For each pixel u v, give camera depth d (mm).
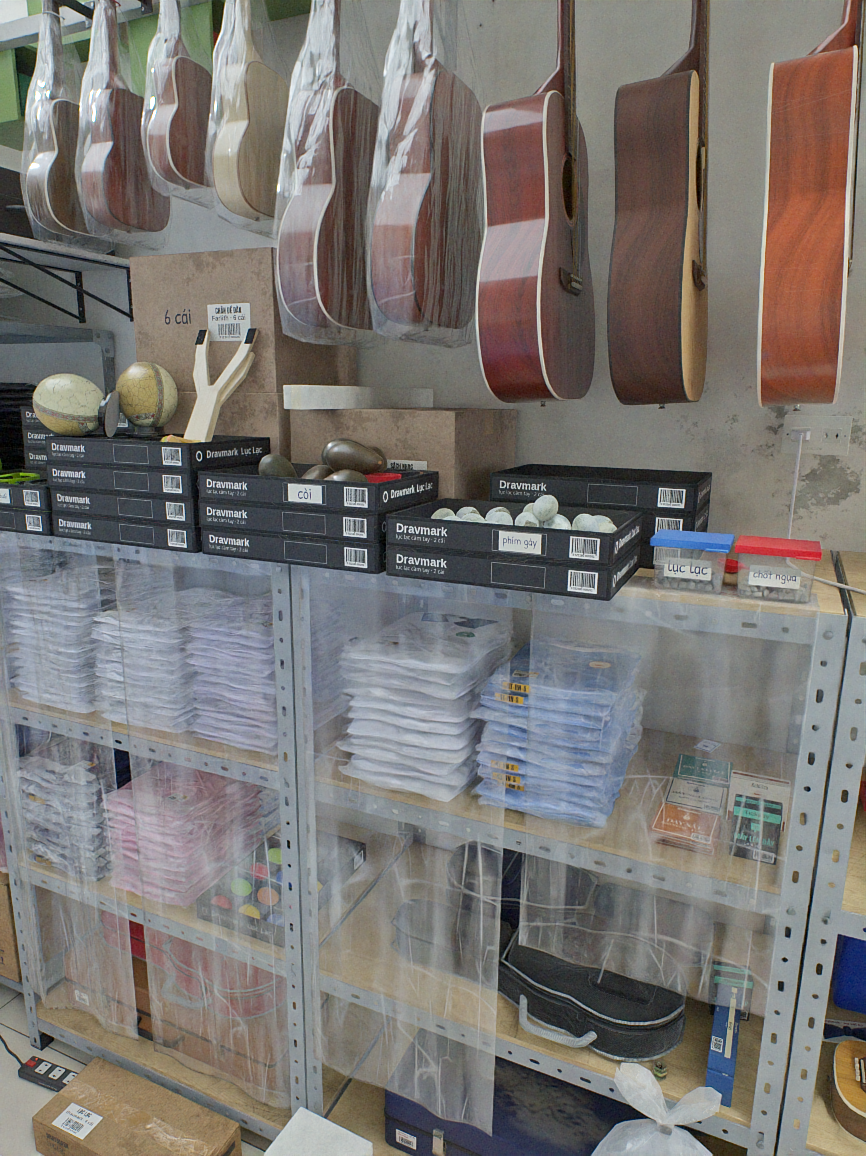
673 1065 1465
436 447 1517
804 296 1103
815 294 1097
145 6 1746
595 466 1783
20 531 1677
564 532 1181
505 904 1807
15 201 1868
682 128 1168
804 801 1197
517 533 1211
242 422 1696
